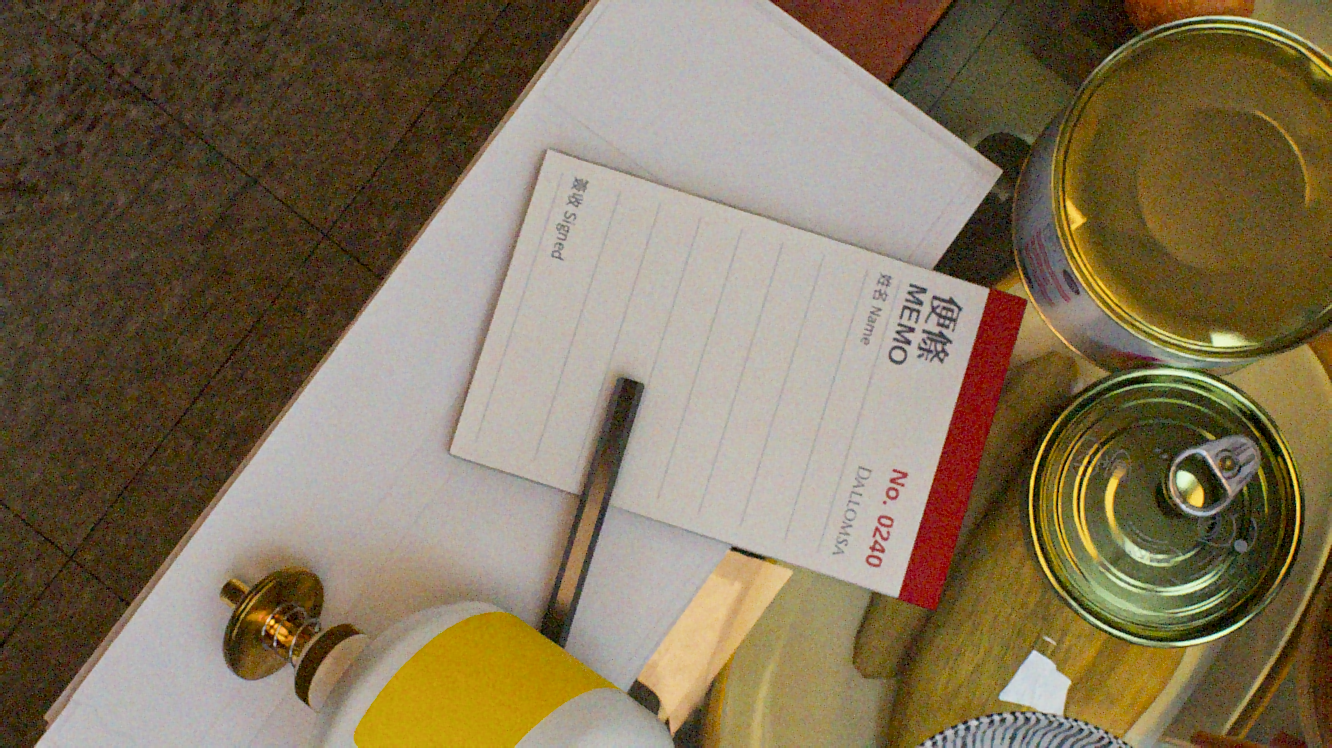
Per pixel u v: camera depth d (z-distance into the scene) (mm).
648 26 648
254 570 629
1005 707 816
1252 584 615
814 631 841
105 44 1634
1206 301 596
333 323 1612
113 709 624
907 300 632
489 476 633
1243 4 640
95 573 1589
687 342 630
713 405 628
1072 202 598
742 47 648
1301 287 596
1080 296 605
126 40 1634
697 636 968
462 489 632
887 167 644
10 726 1575
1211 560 615
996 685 818
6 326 1609
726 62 647
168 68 1632
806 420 628
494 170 643
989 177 645
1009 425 840
